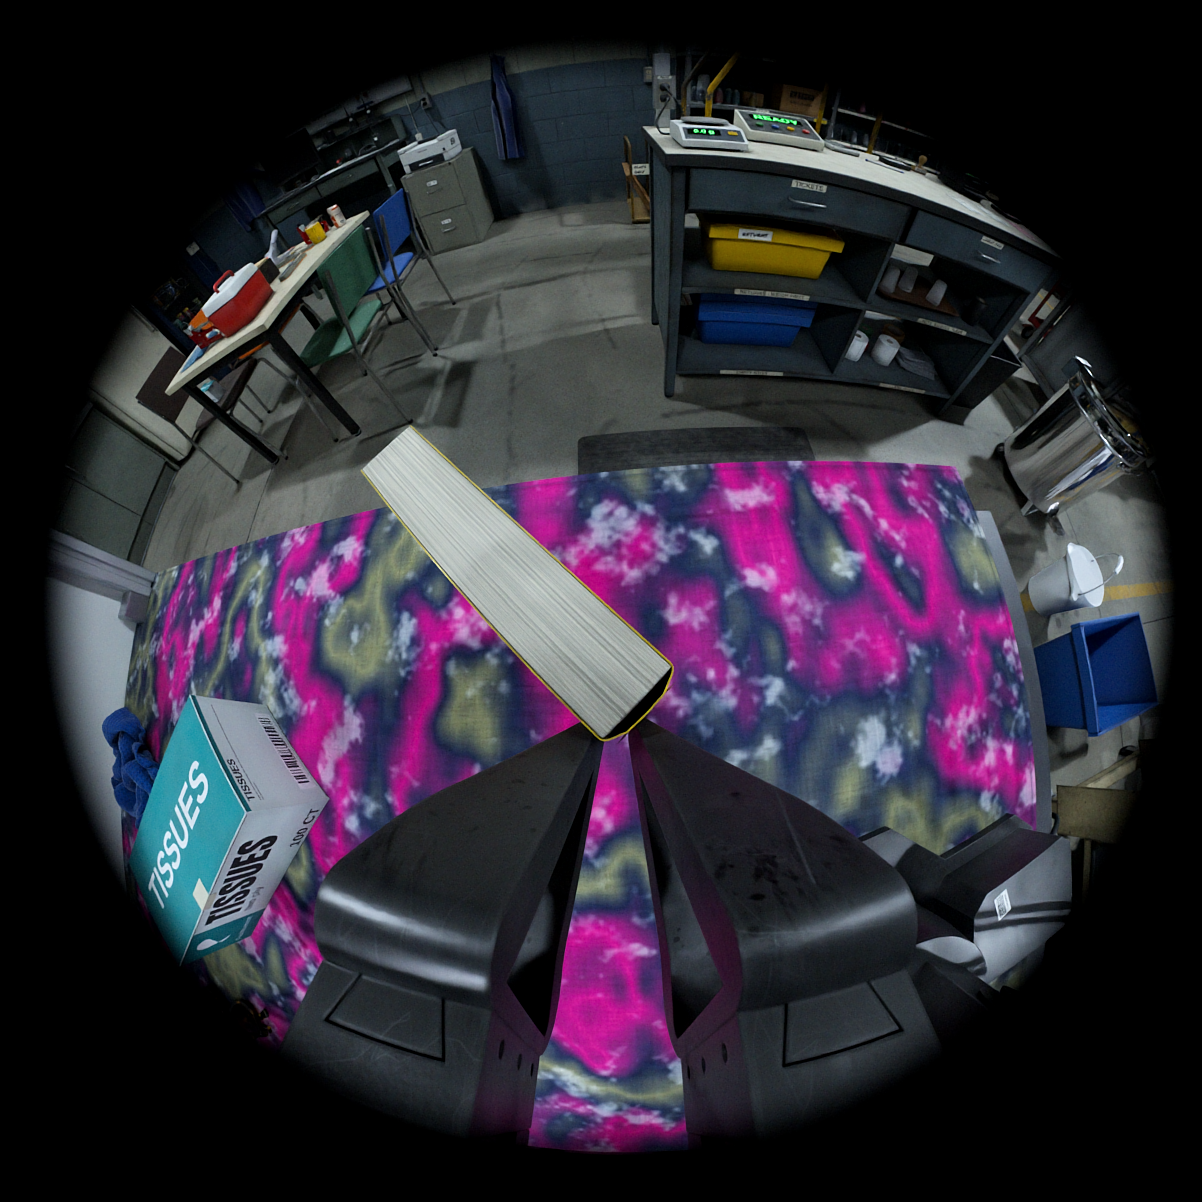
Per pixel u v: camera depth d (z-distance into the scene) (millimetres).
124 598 293
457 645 269
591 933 201
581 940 200
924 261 1861
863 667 239
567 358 1533
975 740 211
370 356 1745
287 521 1420
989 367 1035
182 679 283
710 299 1078
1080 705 684
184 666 288
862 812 209
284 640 284
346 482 1439
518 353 1578
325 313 2103
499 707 253
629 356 1506
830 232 785
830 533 271
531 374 1518
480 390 1518
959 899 150
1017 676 219
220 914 152
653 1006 178
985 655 229
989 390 1164
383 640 275
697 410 1379
